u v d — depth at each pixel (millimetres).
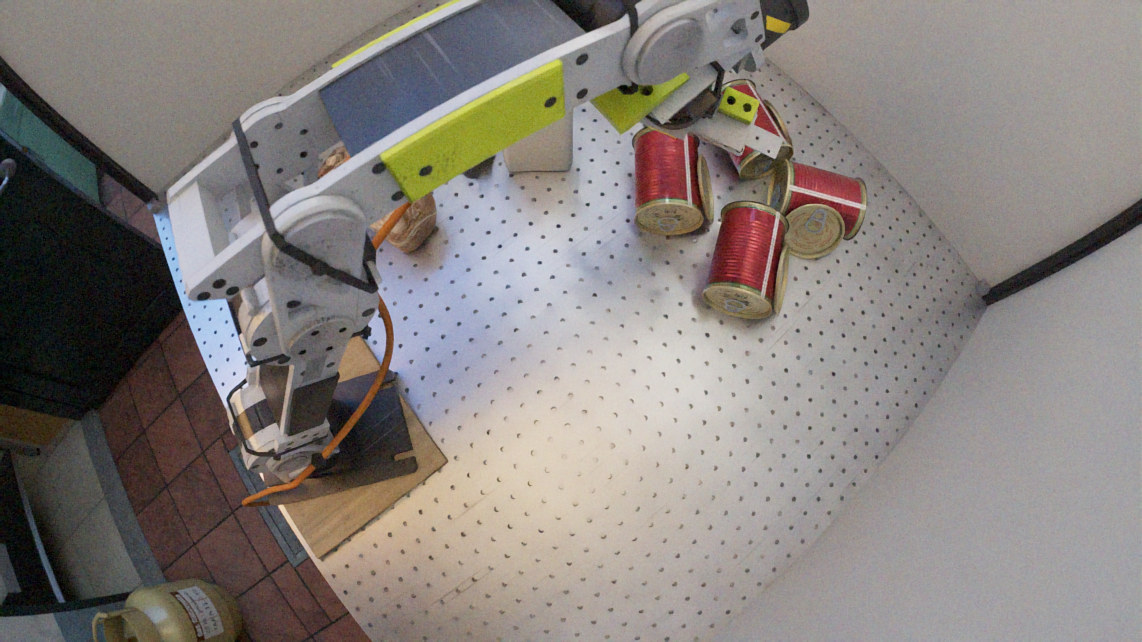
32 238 833
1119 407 207
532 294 616
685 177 567
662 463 556
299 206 172
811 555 497
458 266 627
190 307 619
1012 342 457
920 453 478
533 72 188
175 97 578
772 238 544
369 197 199
